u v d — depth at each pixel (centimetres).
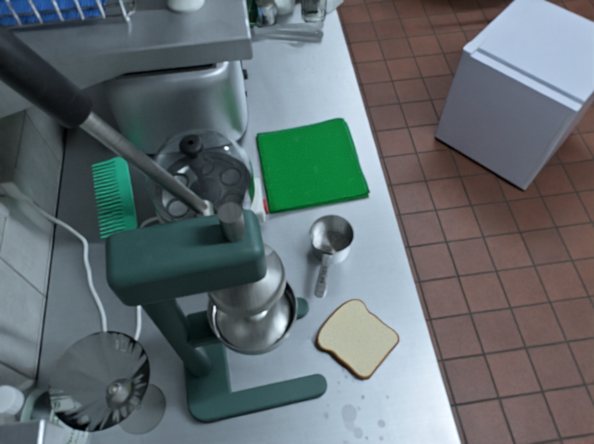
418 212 203.5
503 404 165.0
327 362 82.4
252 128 108.4
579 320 179.4
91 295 89.0
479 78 184.0
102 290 89.4
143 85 89.3
